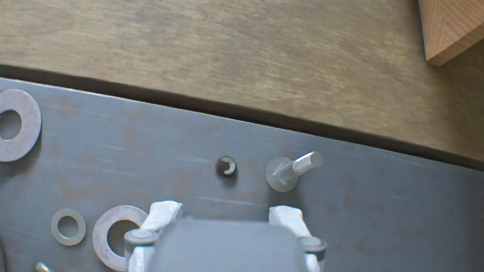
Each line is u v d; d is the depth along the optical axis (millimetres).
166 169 266
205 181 270
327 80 308
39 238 237
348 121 304
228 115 310
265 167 281
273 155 284
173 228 61
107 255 240
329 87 307
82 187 251
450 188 313
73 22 275
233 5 306
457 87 341
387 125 311
